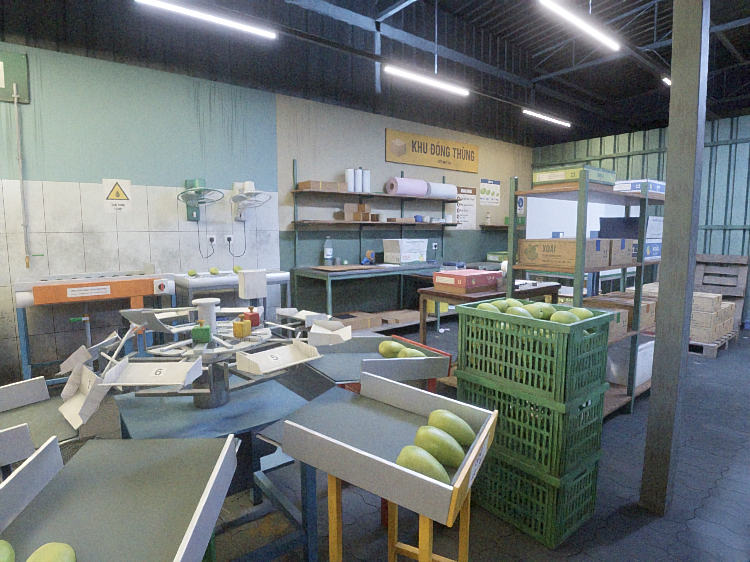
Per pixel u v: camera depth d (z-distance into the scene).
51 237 3.278
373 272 4.379
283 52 4.381
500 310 1.849
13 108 3.056
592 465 1.711
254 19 3.155
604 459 2.211
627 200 2.800
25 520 0.812
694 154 1.577
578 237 2.138
